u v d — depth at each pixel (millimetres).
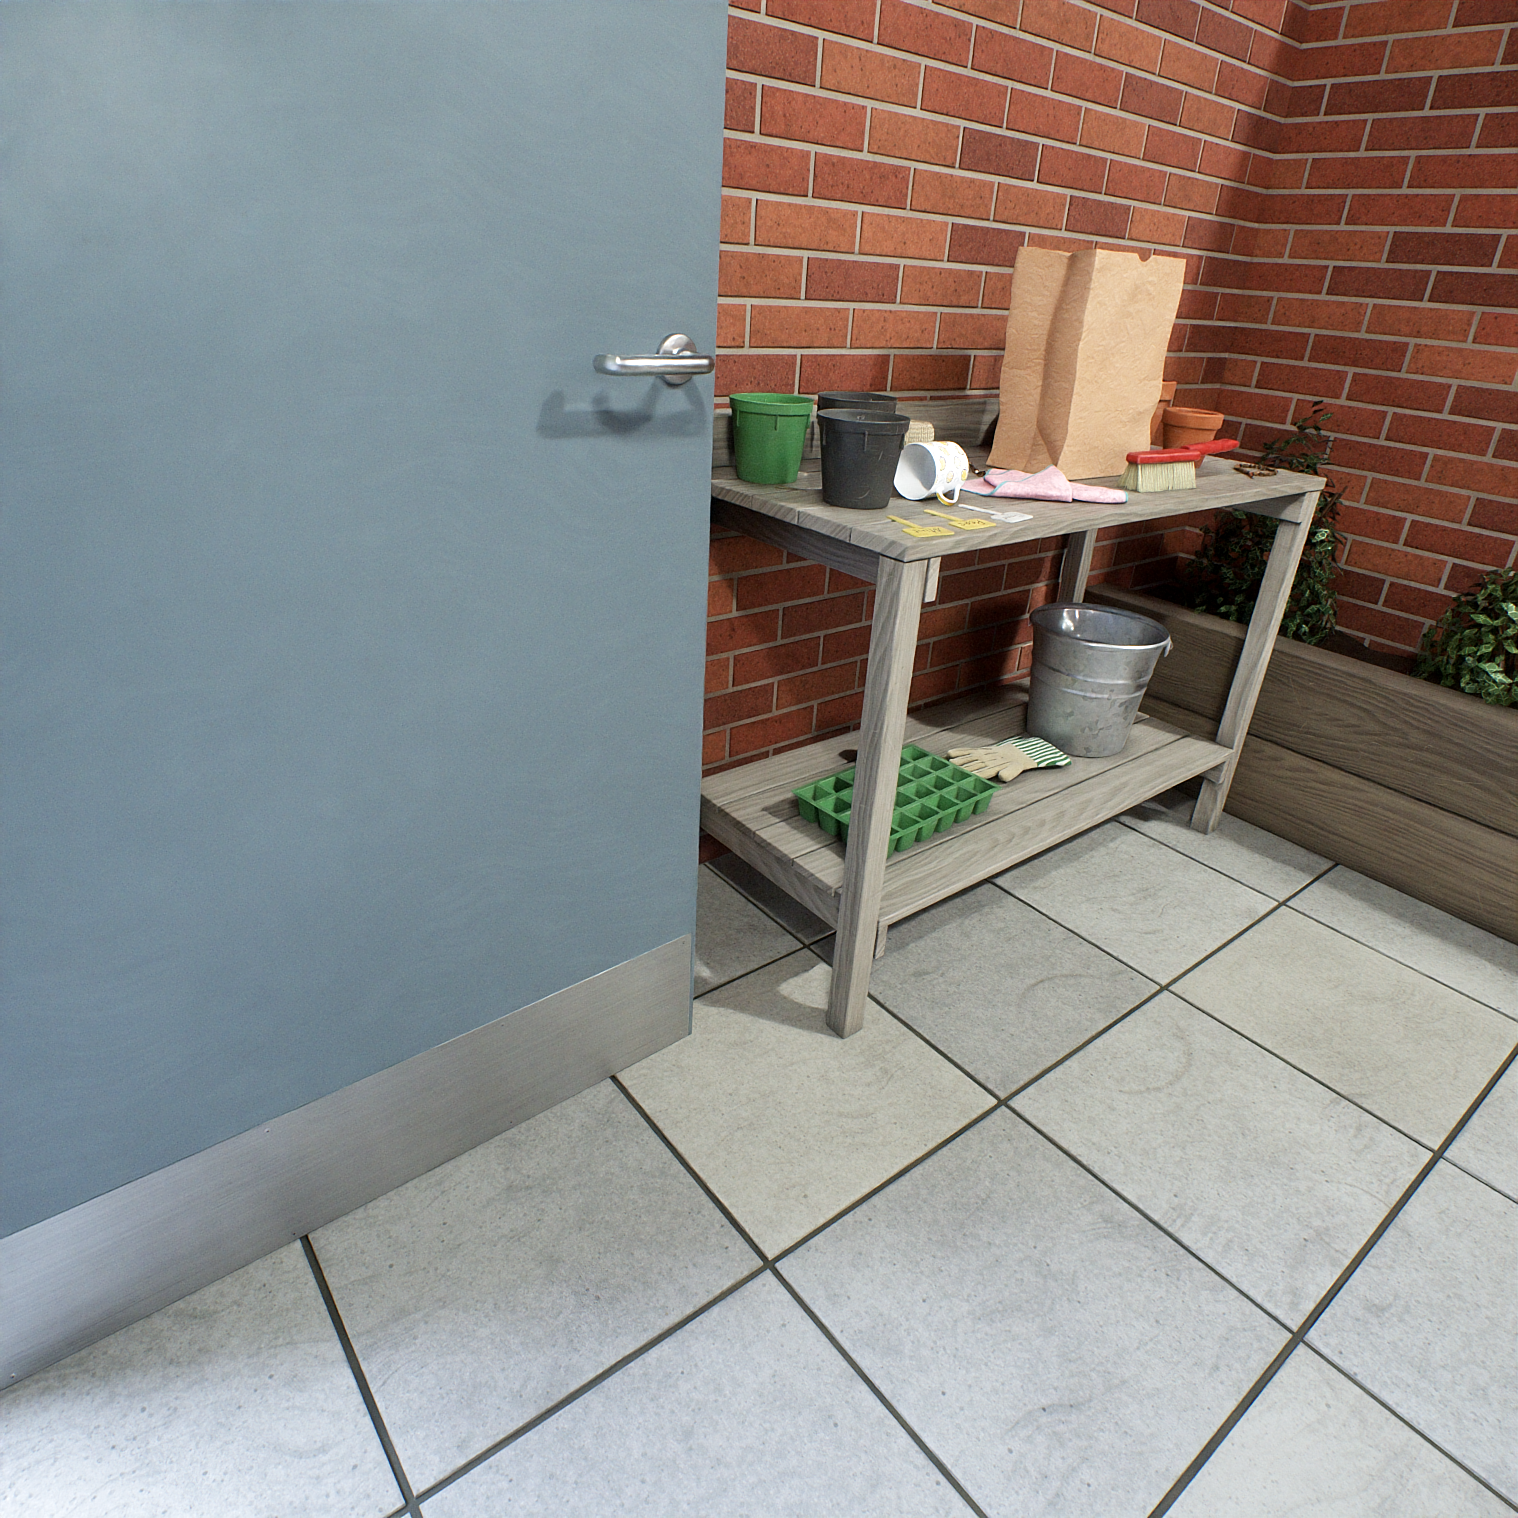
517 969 1215
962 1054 1506
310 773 941
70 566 747
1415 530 2195
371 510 884
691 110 935
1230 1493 955
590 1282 1131
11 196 641
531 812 1136
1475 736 1808
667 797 1273
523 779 1111
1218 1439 1008
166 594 799
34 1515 877
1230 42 1978
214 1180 1040
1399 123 2027
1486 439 2046
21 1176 900
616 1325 1086
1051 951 1753
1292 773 2108
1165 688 2304
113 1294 1010
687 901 1377
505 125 831
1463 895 1888
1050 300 1546
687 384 1052
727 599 1717
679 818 1303
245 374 776
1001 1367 1064
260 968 984
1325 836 2082
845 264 1595
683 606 1168
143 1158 977
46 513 723
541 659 1065
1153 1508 941
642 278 970
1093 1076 1476
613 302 960
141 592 786
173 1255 1041
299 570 862
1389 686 1911
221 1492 908
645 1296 1120
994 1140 1355
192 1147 1009
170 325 730
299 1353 1034
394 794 1010
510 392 927
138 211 690
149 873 875
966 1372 1057
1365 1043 1570
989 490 1491
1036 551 2241
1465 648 1887
